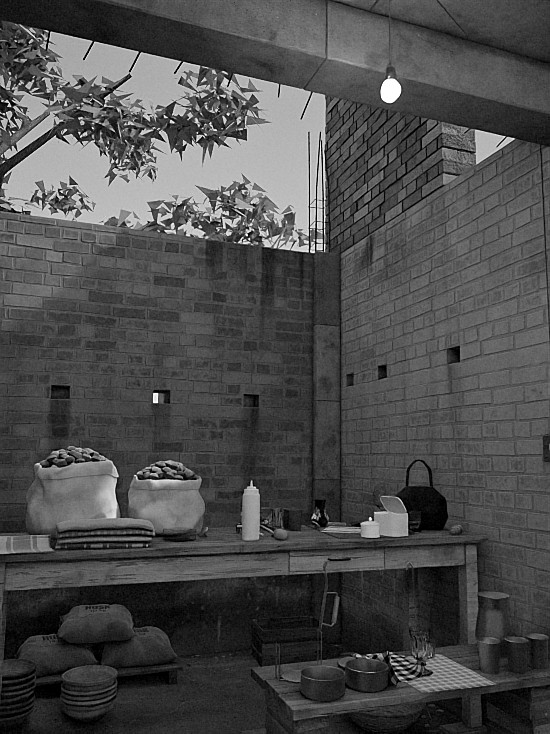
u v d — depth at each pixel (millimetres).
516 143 3305
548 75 2662
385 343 4446
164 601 4443
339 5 2333
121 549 2630
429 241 4006
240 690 3798
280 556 2916
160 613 4427
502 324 3321
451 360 3772
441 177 3921
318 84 2451
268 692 1854
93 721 3317
